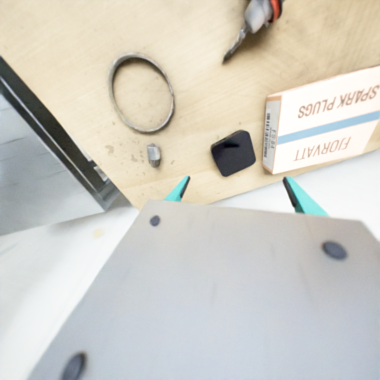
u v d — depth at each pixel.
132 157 0.166
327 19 0.109
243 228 0.056
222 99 0.136
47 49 0.110
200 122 0.148
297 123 0.127
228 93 0.134
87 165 0.249
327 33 0.113
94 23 0.103
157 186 0.193
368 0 0.104
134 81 0.124
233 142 0.150
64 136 0.217
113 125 0.145
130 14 0.102
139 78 0.123
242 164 0.166
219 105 0.139
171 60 0.117
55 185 0.222
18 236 0.559
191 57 0.117
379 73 0.109
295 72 0.127
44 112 0.196
